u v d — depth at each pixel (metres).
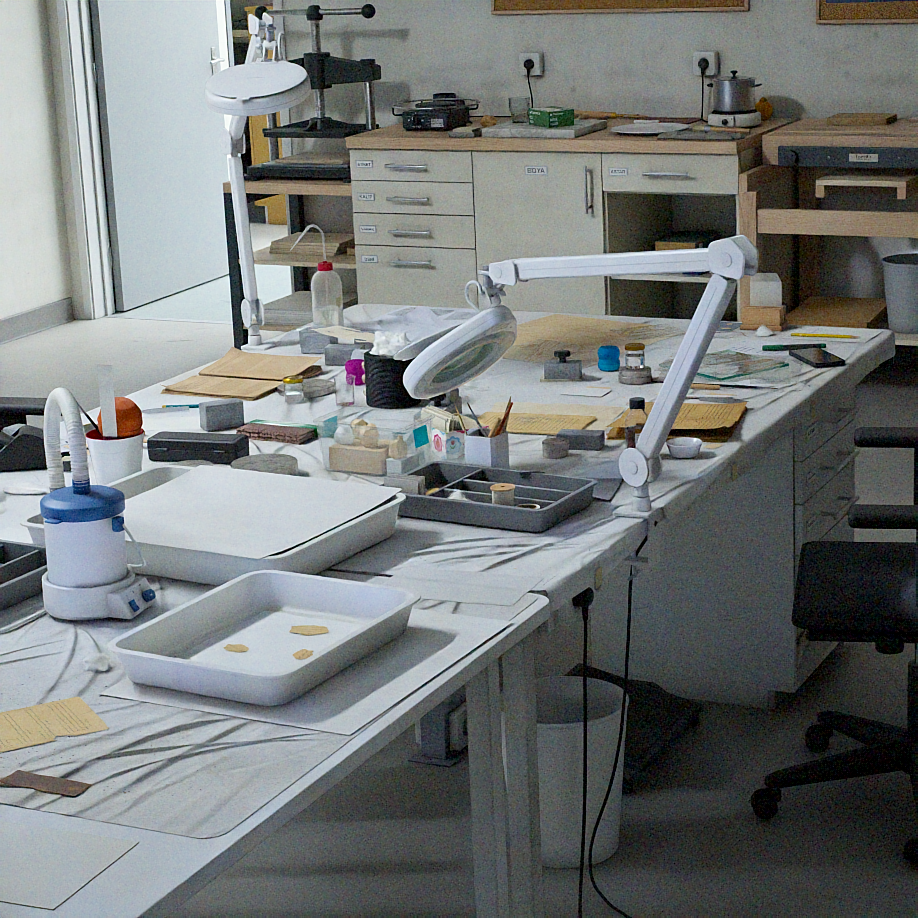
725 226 8.195
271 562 3.365
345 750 2.781
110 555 3.301
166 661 2.966
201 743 2.814
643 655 4.964
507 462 3.942
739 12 7.987
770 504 4.734
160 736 2.851
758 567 4.784
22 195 9.252
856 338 5.000
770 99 8.018
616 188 7.638
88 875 2.458
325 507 3.629
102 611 3.301
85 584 3.294
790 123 7.896
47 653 3.178
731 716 4.827
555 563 3.486
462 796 4.474
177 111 10.011
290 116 8.918
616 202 7.765
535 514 3.626
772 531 4.748
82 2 9.325
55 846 2.537
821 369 4.720
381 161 8.016
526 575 3.434
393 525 3.649
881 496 6.426
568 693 4.270
